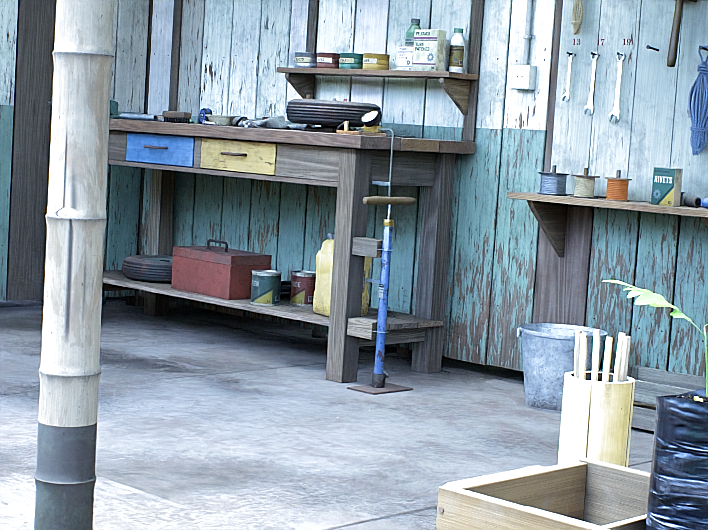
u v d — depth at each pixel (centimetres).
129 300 694.9
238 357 561.5
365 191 517.2
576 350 169.8
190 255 589.9
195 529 322.9
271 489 362.3
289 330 643.9
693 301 487.8
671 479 127.5
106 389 479.7
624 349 167.3
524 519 123.6
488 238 546.5
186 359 549.3
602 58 507.6
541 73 528.3
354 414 464.0
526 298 535.0
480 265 549.3
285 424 441.8
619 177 490.3
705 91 476.2
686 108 485.5
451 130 557.5
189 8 660.5
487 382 540.3
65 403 270.9
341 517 340.4
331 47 600.1
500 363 543.9
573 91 516.2
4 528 314.4
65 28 265.5
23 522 319.9
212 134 557.1
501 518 125.2
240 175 553.5
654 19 493.1
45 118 645.0
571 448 167.2
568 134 518.0
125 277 628.6
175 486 358.9
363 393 501.8
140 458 386.1
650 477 130.8
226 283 572.8
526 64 530.5
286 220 620.4
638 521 132.7
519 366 537.9
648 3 494.6
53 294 269.7
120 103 672.7
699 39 481.6
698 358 487.0
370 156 517.1
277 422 444.0
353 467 391.4
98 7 265.6
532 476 137.9
